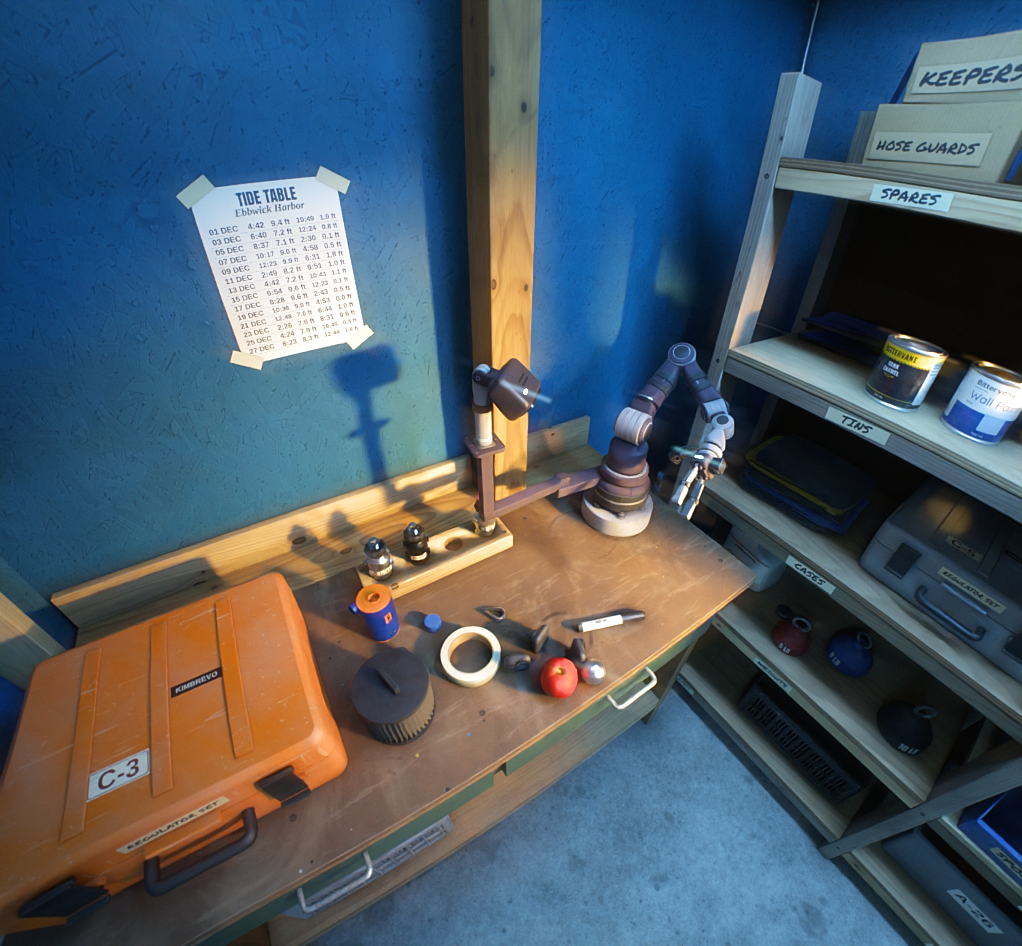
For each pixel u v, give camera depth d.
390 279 0.756
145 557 0.752
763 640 1.145
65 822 0.381
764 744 1.255
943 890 0.871
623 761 1.340
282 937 0.797
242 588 0.663
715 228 1.145
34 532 0.613
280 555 0.900
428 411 0.954
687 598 0.848
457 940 0.952
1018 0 0.644
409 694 0.588
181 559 0.777
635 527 0.972
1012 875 0.675
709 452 0.781
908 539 0.783
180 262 0.564
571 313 1.030
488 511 0.822
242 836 0.454
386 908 0.998
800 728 1.140
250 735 0.483
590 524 1.006
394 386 0.875
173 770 0.440
